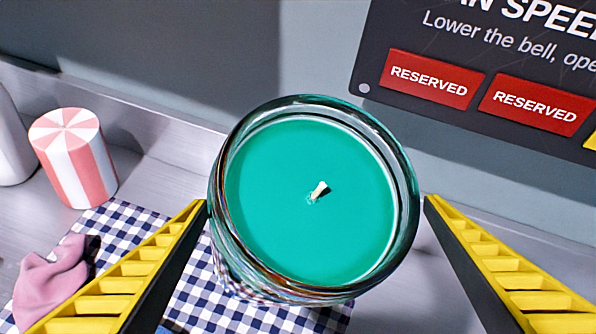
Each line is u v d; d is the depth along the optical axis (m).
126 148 0.586
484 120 0.300
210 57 0.450
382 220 0.176
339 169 0.181
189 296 0.462
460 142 0.424
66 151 0.444
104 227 0.504
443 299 0.498
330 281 0.161
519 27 0.250
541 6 0.238
